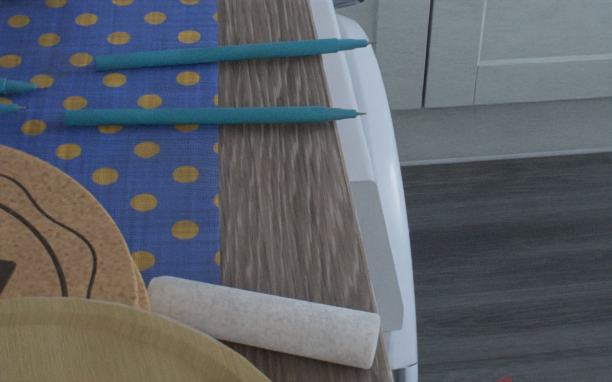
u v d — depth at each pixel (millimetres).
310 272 552
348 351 496
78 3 711
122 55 659
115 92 646
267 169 606
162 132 622
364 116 987
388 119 996
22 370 292
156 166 601
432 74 1855
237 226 573
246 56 669
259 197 590
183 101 643
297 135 627
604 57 1888
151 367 295
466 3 1788
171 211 577
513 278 1826
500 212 1940
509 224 1919
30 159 509
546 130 2021
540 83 1896
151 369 295
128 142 615
